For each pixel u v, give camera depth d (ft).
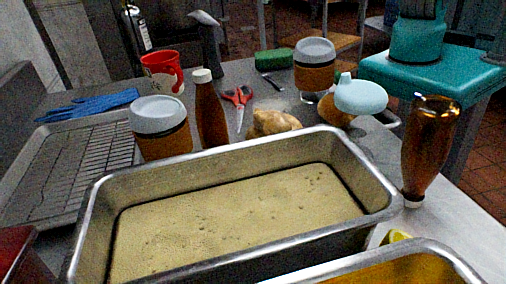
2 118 2.144
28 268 1.007
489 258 1.147
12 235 0.994
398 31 2.698
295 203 1.238
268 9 18.531
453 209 1.347
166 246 1.137
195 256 1.092
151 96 1.628
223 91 2.478
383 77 2.776
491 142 6.334
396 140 1.795
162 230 1.168
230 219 1.190
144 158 1.620
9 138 2.169
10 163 1.967
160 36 10.511
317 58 2.001
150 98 1.627
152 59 2.541
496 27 2.742
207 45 2.652
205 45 2.655
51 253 1.351
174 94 2.508
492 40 2.776
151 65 2.330
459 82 2.371
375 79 2.859
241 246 1.114
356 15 15.564
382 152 1.716
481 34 2.829
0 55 2.457
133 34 7.289
